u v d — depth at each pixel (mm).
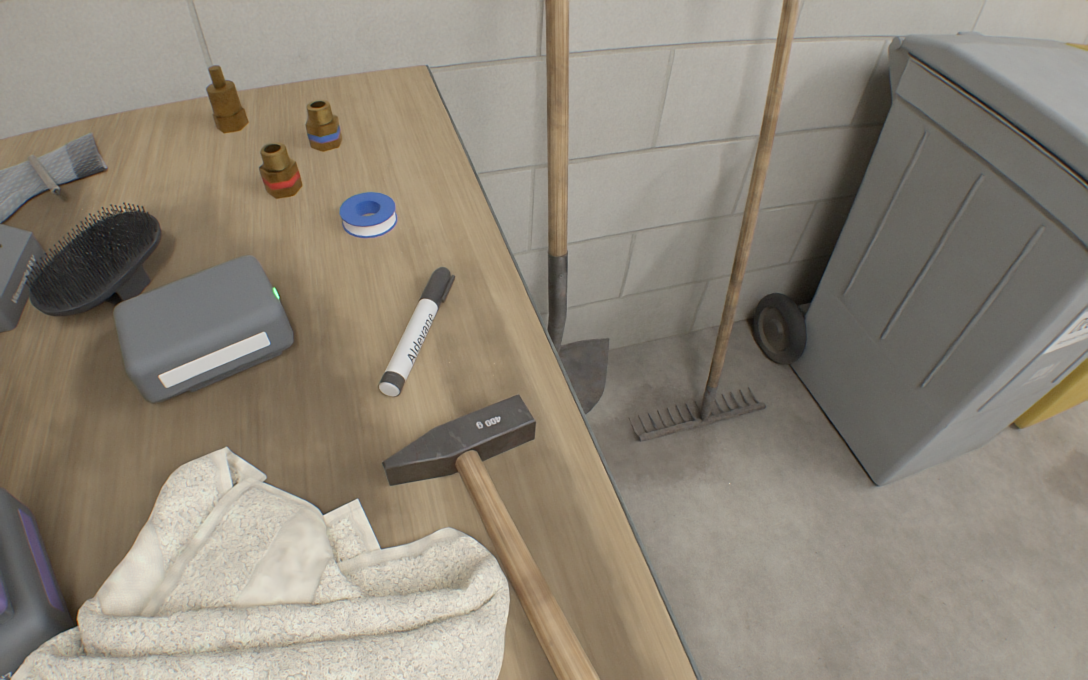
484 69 953
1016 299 922
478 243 559
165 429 415
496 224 580
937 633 1163
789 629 1177
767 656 1142
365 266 534
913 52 983
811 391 1556
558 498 391
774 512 1350
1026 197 859
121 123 702
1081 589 1208
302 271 527
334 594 310
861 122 1285
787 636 1168
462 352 470
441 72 936
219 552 326
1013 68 863
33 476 385
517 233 1238
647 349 1666
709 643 1160
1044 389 1216
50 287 457
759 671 1123
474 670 287
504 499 388
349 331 482
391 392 435
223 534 337
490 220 582
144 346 391
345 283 519
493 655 299
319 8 808
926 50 954
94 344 465
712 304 1642
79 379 442
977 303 1002
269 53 833
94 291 450
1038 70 874
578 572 358
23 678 280
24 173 609
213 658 257
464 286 520
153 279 517
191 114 714
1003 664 1112
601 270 1401
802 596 1222
